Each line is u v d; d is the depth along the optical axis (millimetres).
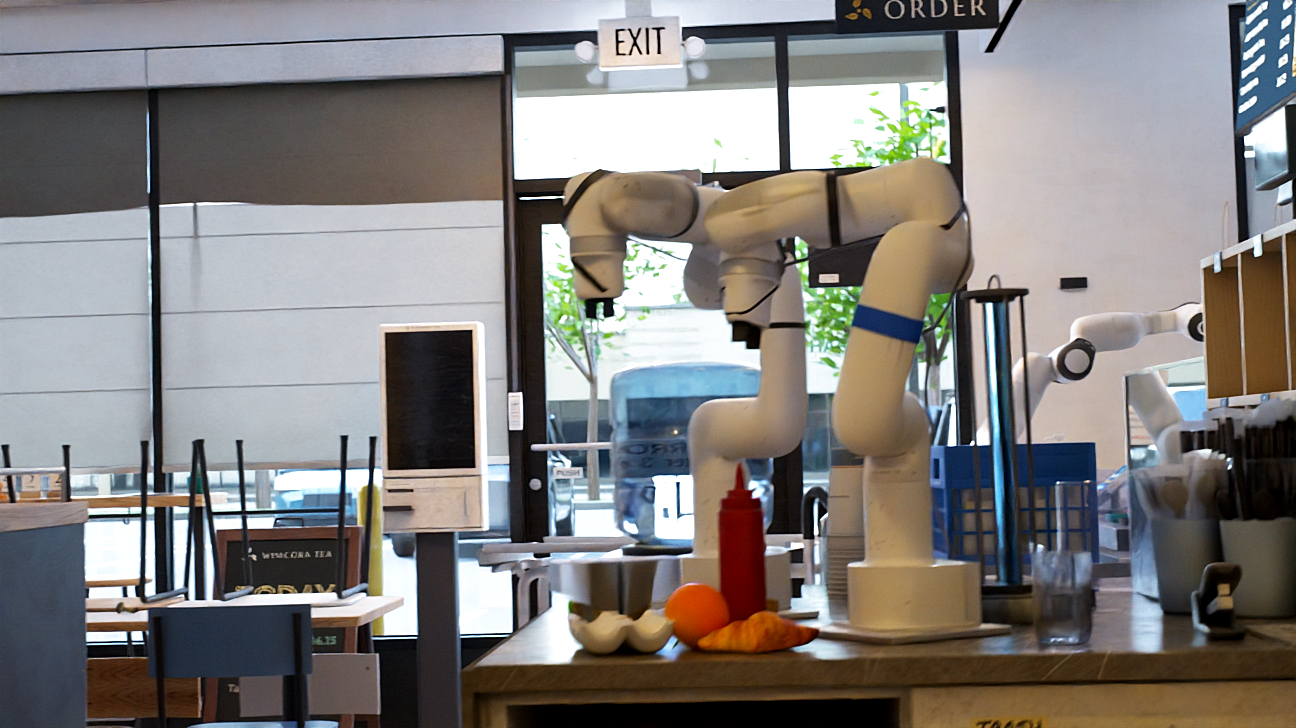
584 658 2245
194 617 4921
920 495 2402
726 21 7747
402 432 7503
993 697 2184
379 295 7801
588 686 2196
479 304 7769
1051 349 7597
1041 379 5761
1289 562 2506
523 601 4887
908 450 2408
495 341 7757
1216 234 7575
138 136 7905
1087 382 7581
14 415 7875
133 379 7851
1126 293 7588
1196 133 7599
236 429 7810
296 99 7867
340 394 7788
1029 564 4453
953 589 2383
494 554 4924
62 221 7907
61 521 3670
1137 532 2954
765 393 2639
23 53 7953
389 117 7837
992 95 7661
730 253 2495
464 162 7805
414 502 7486
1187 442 3172
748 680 2184
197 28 7894
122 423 7843
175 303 7856
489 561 4898
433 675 7480
